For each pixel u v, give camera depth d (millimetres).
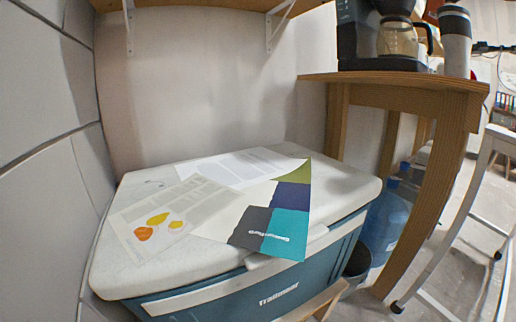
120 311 226
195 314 226
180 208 282
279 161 469
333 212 288
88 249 218
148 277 165
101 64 351
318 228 266
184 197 314
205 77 509
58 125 193
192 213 271
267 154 524
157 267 174
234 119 598
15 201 80
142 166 501
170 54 438
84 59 276
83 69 278
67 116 224
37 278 76
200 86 511
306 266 323
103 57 347
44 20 100
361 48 438
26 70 93
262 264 212
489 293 329
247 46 533
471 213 725
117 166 461
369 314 553
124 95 415
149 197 309
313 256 319
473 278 473
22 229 81
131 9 330
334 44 690
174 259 187
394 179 700
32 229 98
